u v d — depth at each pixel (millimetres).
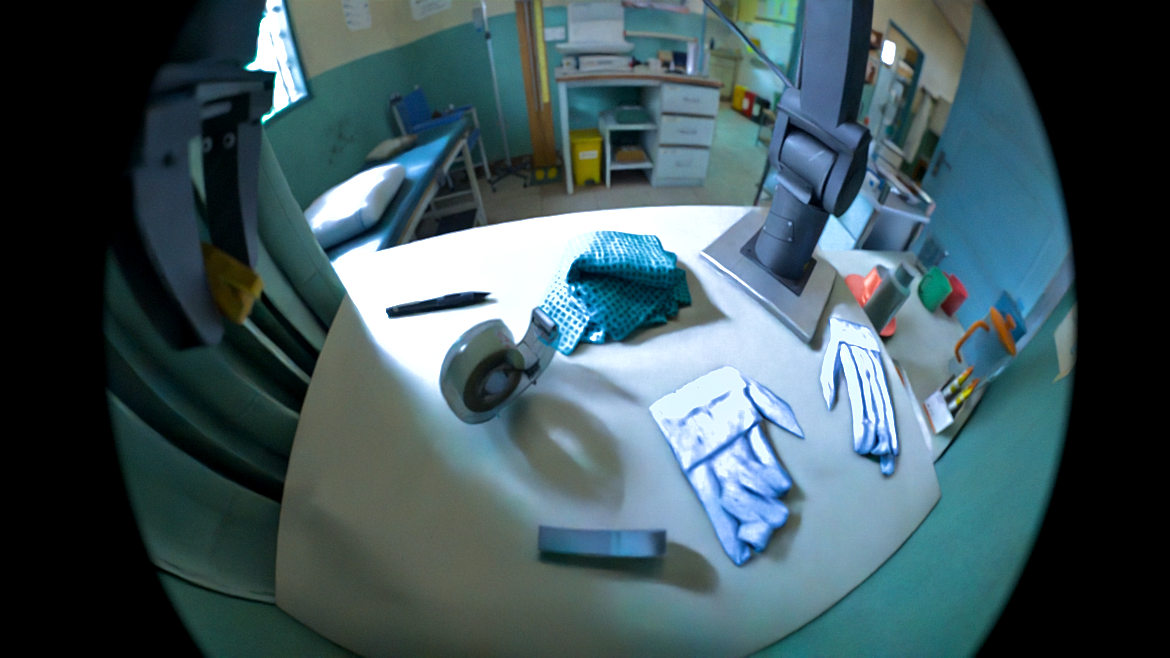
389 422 217
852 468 169
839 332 241
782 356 242
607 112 1966
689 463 187
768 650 104
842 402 206
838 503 156
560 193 2069
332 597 116
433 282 319
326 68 727
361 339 273
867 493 152
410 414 223
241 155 53
